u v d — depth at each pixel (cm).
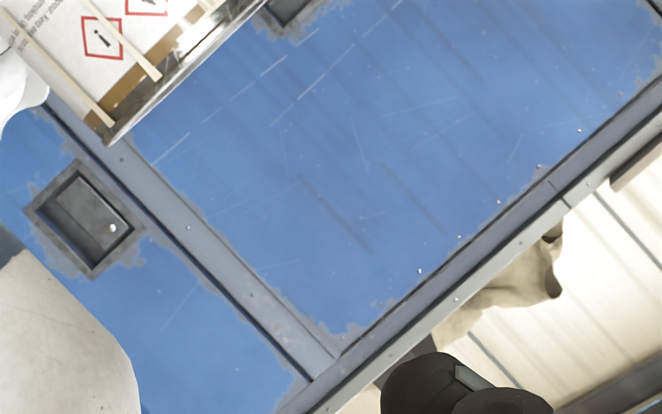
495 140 279.3
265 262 288.3
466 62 275.6
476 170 281.1
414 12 273.6
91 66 63.2
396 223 284.8
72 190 286.5
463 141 279.7
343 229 285.6
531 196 284.6
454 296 287.7
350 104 278.9
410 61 276.1
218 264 290.3
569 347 1418.2
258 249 287.6
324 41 276.0
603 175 279.6
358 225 285.3
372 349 294.7
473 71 276.0
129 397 50.6
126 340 294.2
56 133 283.4
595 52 273.8
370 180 282.7
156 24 62.1
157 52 62.4
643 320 1406.5
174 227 288.8
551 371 1426.1
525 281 316.9
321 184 283.4
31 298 49.0
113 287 291.3
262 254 287.9
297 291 289.5
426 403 30.0
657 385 1403.5
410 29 274.5
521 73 275.6
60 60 63.8
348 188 283.4
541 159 279.9
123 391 50.3
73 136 285.0
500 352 1423.7
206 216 286.4
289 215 285.4
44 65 64.7
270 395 295.7
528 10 272.4
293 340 293.8
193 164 283.7
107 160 285.8
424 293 291.0
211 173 284.0
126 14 62.0
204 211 286.1
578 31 273.0
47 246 289.7
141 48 62.3
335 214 284.9
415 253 286.2
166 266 289.6
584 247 1390.3
